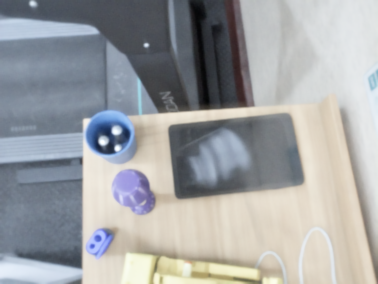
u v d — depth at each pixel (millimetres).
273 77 1061
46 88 1394
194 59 1360
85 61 1431
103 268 518
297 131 585
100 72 1419
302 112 594
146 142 573
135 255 461
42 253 1355
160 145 572
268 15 1064
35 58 1430
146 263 458
